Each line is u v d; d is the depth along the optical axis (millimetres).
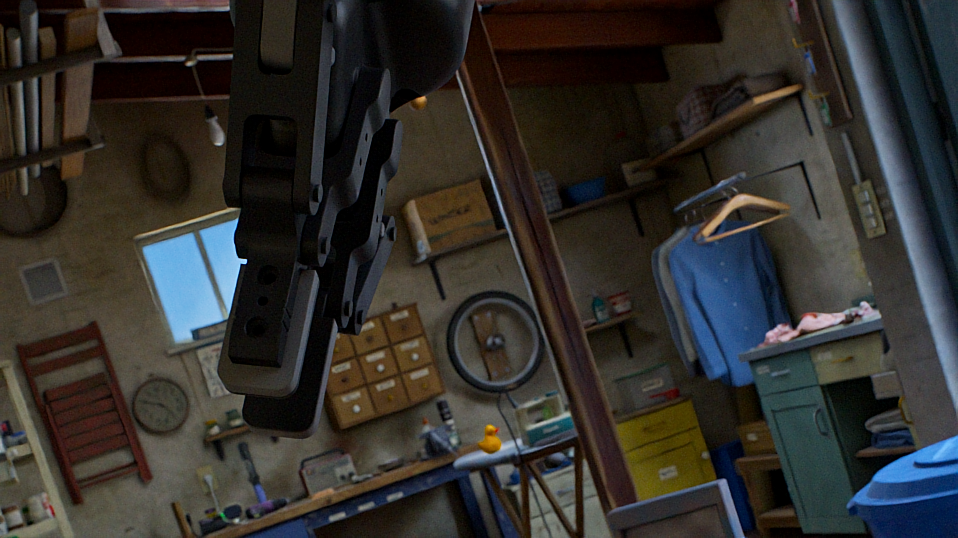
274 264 429
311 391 456
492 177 4703
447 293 7603
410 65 486
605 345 7821
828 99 3452
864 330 5465
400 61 485
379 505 6951
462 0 470
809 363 5960
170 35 6235
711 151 7313
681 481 7497
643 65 7423
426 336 7391
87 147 6224
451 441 7248
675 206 7187
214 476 7303
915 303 3433
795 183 6713
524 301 7591
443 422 7382
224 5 5685
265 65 415
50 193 7108
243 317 424
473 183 7393
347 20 438
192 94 6863
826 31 3390
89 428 7125
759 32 6567
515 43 6615
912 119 3348
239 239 433
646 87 7709
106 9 5586
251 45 411
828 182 6467
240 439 7340
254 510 6852
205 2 5666
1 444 4167
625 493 4759
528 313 7594
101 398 7172
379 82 451
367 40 463
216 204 7307
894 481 2672
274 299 425
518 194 4665
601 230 7813
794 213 6806
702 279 6912
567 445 5268
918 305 3425
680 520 889
